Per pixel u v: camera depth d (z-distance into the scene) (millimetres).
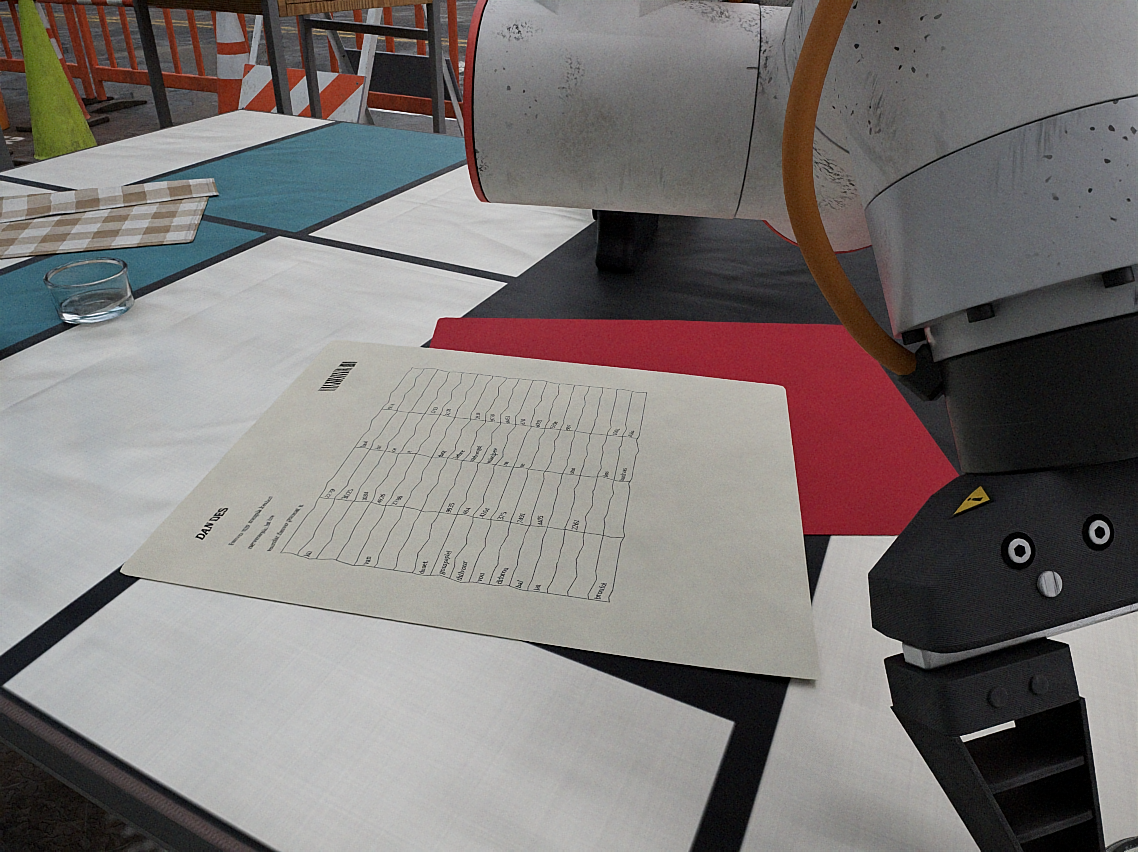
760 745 255
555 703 268
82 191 721
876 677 279
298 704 264
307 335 496
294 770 243
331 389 439
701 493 366
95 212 693
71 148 3471
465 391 440
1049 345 166
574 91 270
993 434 179
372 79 3470
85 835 938
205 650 282
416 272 587
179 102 4729
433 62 1857
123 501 353
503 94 273
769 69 261
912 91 173
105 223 668
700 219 708
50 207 698
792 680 278
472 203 732
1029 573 164
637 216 575
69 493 356
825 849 225
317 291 554
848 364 479
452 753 250
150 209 701
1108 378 161
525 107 274
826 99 225
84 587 307
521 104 273
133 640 285
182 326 504
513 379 452
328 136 948
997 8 159
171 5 1661
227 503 353
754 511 356
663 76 265
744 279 591
